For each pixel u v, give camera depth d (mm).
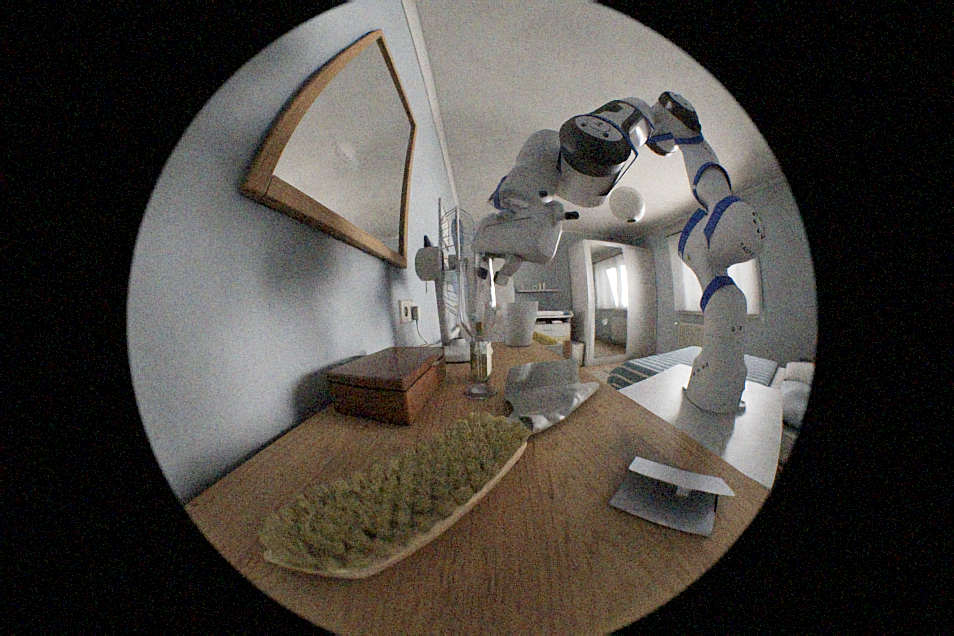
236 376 99
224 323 90
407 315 671
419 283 857
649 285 2816
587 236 3377
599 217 2623
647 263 2788
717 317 163
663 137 159
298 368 204
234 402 88
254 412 113
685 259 250
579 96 594
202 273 56
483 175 1824
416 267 536
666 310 2530
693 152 113
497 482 121
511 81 587
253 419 108
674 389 275
